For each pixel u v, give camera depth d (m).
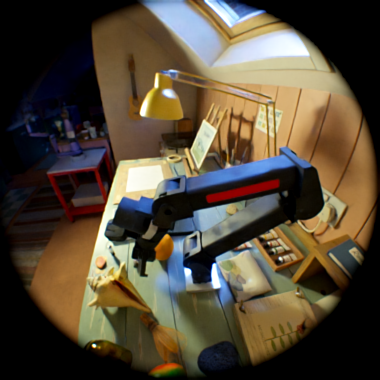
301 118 0.529
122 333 0.346
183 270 0.490
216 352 0.265
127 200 0.326
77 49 3.556
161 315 0.386
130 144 1.835
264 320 0.337
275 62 0.484
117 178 0.958
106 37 1.264
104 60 1.364
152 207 0.293
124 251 0.546
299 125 0.542
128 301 0.374
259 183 0.269
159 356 0.309
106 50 1.324
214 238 0.360
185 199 0.283
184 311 0.394
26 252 1.366
